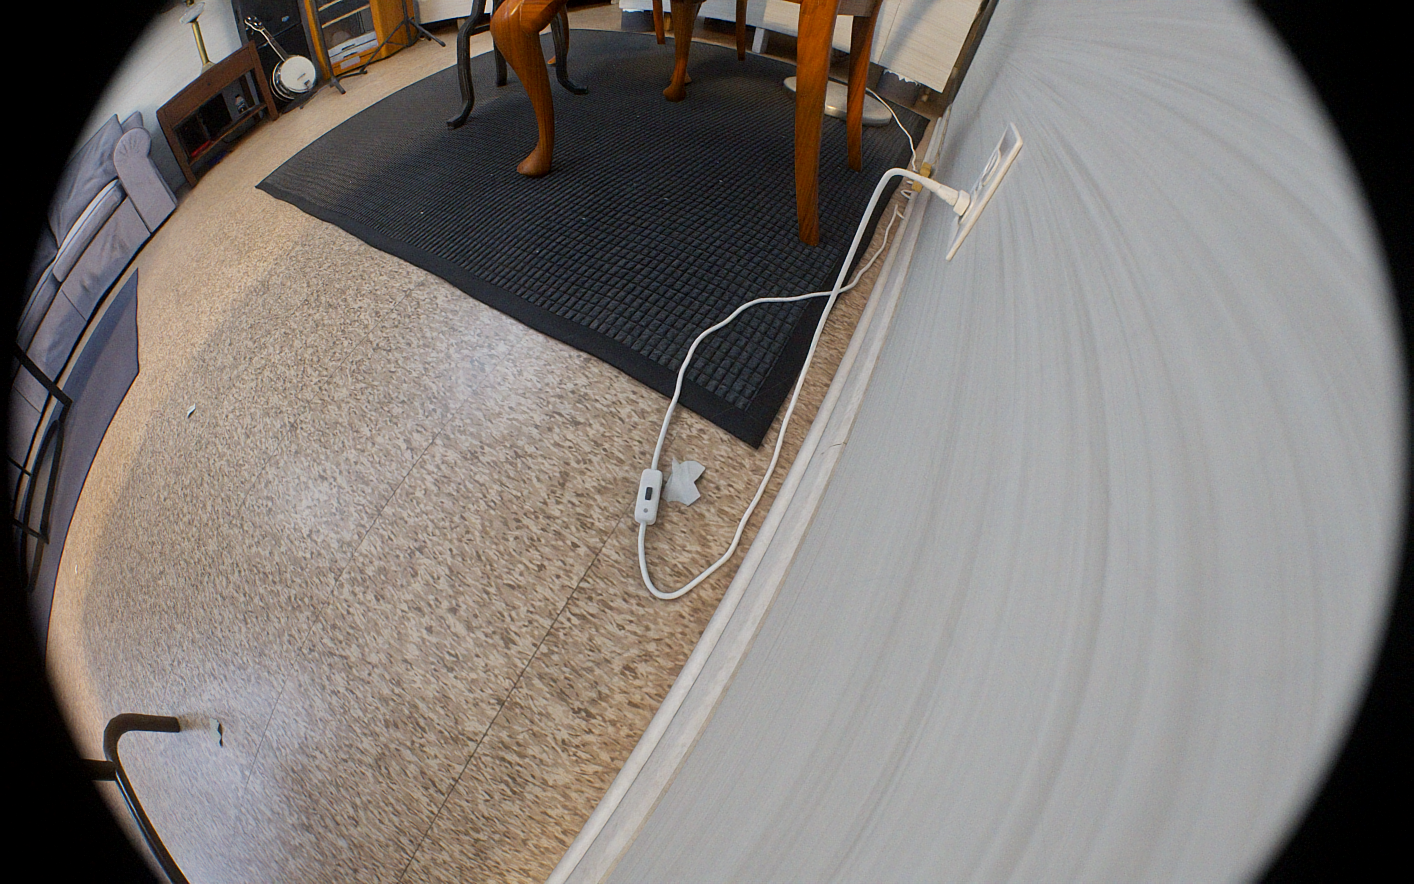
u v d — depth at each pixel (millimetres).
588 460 428
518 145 694
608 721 322
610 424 448
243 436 363
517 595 360
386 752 262
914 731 73
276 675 257
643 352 486
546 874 238
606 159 680
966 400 145
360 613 318
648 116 794
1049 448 80
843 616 157
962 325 187
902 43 984
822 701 126
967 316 184
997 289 154
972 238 229
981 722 56
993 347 138
